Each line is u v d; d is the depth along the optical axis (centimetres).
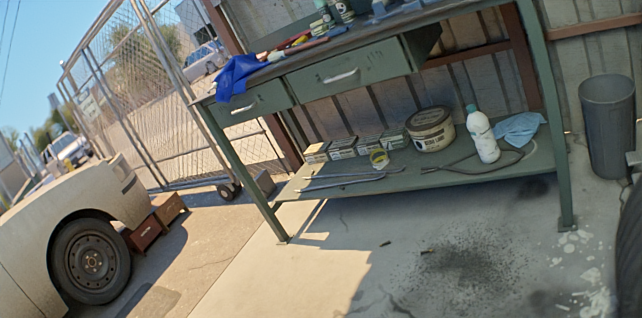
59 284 210.6
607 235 99.2
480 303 108.8
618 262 58.5
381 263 149.8
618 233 62.1
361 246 165.6
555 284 97.8
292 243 193.0
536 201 133.5
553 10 129.0
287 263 179.5
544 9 131.6
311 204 219.8
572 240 107.6
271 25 203.3
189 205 314.6
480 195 155.4
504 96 163.8
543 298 96.3
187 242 251.4
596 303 82.5
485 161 134.4
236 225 240.2
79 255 207.7
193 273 210.1
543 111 144.4
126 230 279.4
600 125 109.1
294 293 157.4
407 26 104.5
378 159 178.7
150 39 221.7
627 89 108.5
